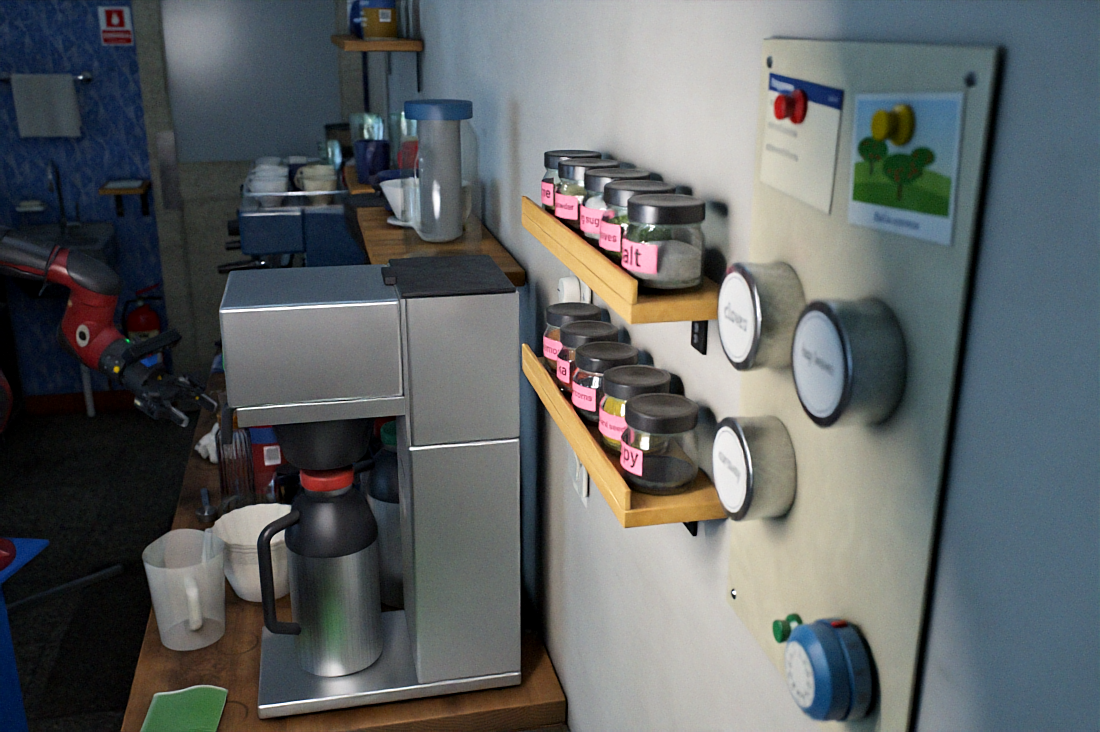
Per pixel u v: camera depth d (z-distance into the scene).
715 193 0.841
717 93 0.823
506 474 1.415
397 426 1.544
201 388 2.059
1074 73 0.442
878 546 0.612
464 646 1.482
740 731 0.865
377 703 1.480
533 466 1.662
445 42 2.340
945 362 0.534
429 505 1.403
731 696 0.880
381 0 2.751
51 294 4.711
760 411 0.765
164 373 2.050
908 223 0.557
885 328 0.572
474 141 2.029
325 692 1.469
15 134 4.674
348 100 4.899
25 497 4.208
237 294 1.324
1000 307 0.500
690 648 0.975
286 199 2.898
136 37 4.559
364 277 1.416
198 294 4.978
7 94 4.618
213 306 5.015
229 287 1.358
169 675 1.562
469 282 1.363
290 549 1.455
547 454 1.550
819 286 0.663
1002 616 0.514
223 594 1.783
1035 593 0.488
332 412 1.332
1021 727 0.505
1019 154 0.479
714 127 0.834
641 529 1.104
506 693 1.525
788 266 0.699
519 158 1.609
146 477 4.399
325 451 1.389
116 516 4.053
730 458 0.735
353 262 2.836
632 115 1.040
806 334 0.608
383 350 1.322
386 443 1.684
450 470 1.394
